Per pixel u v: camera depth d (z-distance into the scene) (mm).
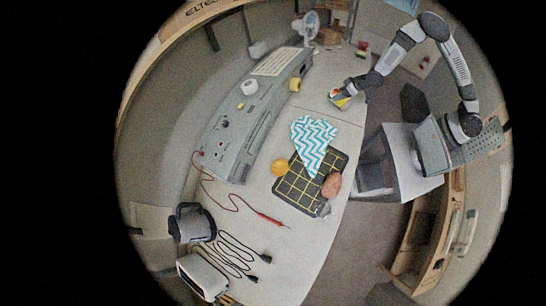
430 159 382
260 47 489
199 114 400
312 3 596
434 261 382
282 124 571
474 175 454
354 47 901
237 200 456
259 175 494
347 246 1151
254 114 424
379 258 1075
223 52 346
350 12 624
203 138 392
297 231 430
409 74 2310
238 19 262
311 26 558
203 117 432
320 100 623
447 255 365
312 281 352
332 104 617
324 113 596
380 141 1563
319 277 1010
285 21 566
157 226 160
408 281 642
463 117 189
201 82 331
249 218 436
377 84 370
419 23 88
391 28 1412
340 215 453
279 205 460
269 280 342
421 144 431
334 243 1165
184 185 379
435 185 474
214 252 358
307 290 332
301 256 395
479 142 166
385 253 1093
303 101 618
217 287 204
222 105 444
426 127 384
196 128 410
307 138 521
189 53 180
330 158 522
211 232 369
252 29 395
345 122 583
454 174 580
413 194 462
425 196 1036
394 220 1235
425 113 1533
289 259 388
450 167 270
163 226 203
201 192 452
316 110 601
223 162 364
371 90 1884
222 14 121
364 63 788
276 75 500
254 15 317
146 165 149
